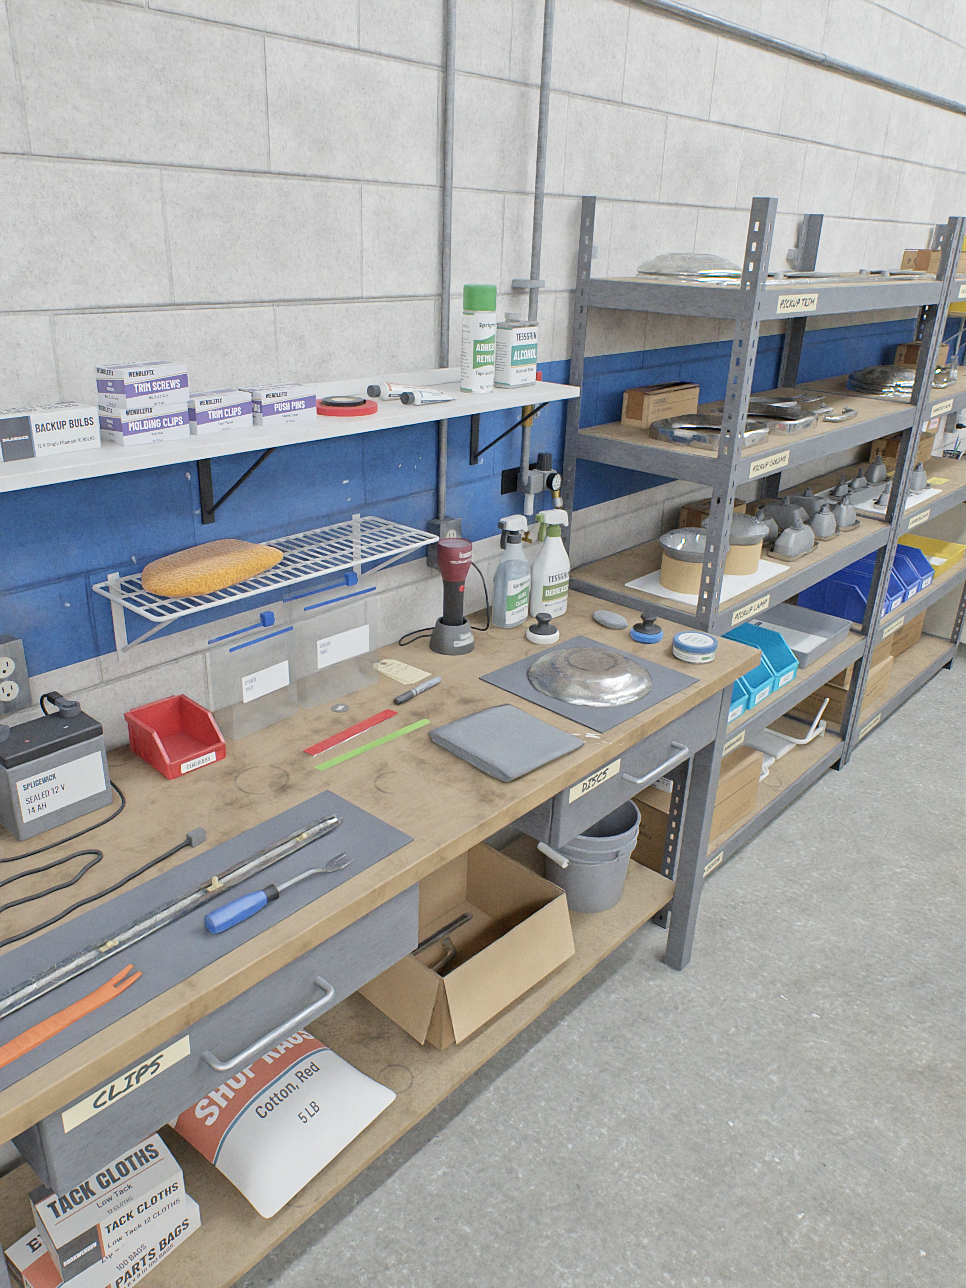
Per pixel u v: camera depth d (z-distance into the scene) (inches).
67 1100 41.13
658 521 114.60
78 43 52.05
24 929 49.01
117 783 61.90
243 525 69.54
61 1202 58.30
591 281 87.64
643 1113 81.82
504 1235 71.51
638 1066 86.42
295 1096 66.65
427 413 66.36
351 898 52.09
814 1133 80.53
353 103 66.09
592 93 83.93
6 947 47.77
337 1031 77.91
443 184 74.26
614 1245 71.07
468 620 83.22
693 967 98.34
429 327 77.55
